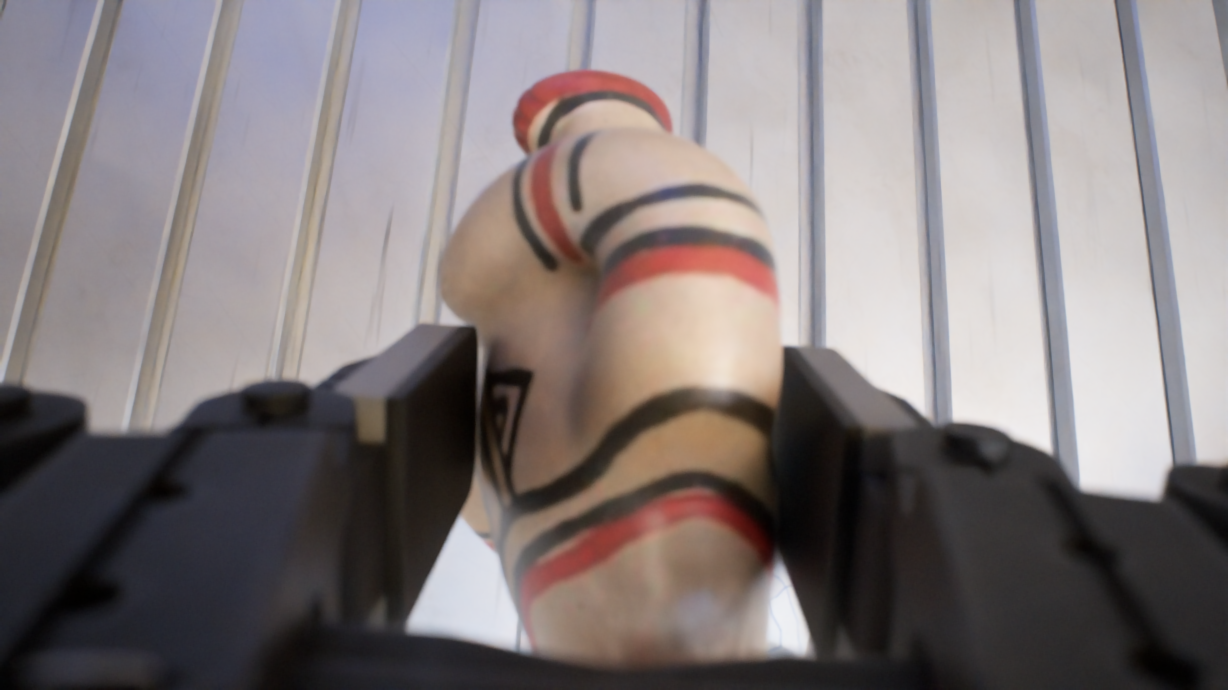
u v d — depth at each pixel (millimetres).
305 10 358
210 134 353
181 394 312
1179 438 338
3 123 336
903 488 56
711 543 84
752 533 87
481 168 344
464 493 106
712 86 360
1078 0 385
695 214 82
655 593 84
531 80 356
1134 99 382
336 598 51
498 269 103
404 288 328
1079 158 362
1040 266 361
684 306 79
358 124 345
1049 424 330
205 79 349
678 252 81
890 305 339
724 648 84
